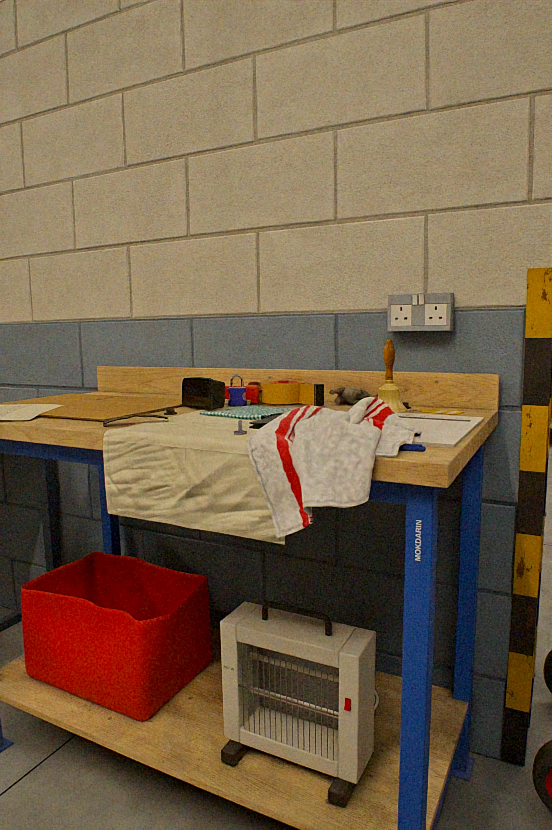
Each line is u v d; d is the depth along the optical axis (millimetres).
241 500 942
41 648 1430
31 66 1825
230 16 1480
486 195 1257
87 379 1888
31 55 1819
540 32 1163
